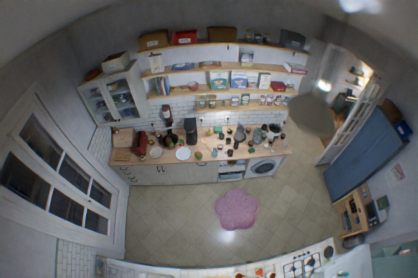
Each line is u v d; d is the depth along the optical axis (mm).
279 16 1211
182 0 1103
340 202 2329
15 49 284
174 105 2237
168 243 2350
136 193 2911
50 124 1089
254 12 1214
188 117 2441
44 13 184
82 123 1662
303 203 2616
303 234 2247
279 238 2285
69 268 877
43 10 159
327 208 2458
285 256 1406
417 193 661
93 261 1325
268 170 2772
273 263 1378
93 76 1421
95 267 1310
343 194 2163
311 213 2465
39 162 904
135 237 2383
